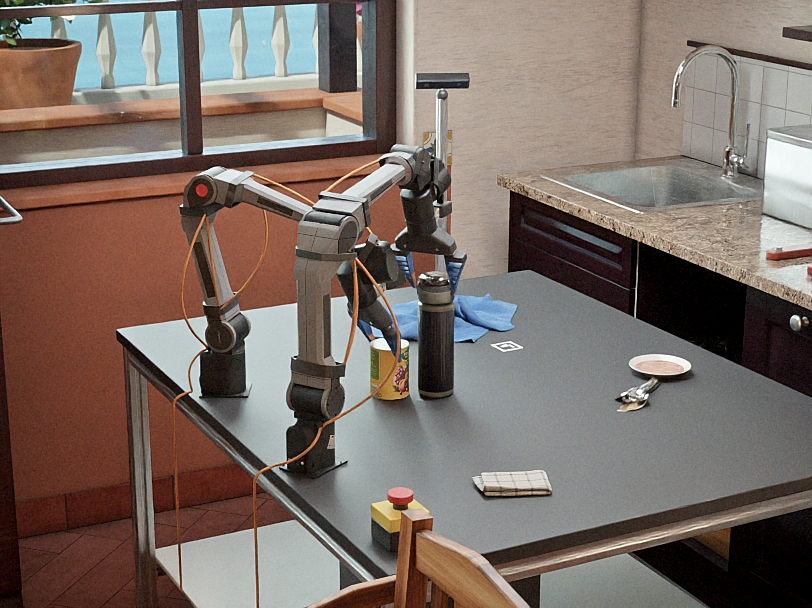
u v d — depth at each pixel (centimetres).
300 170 424.2
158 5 410.4
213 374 299.0
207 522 426.0
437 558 203.3
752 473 264.3
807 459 270.2
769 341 334.5
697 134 441.5
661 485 259.3
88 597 384.1
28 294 400.4
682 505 251.6
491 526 243.9
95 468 421.4
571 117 459.4
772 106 410.4
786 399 298.8
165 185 407.3
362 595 213.8
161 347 328.2
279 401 297.2
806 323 321.0
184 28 413.7
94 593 386.1
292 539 362.6
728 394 301.4
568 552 243.8
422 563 207.5
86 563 401.9
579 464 267.9
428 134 439.3
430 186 283.4
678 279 382.9
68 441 415.9
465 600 197.9
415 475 263.2
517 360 320.6
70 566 400.3
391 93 443.5
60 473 417.2
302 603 332.5
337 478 261.9
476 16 436.7
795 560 334.9
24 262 397.7
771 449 274.6
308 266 255.8
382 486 258.7
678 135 451.4
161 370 314.5
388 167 273.7
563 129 459.3
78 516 421.6
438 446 275.6
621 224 371.9
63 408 412.8
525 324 344.1
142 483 348.5
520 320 346.9
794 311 324.5
